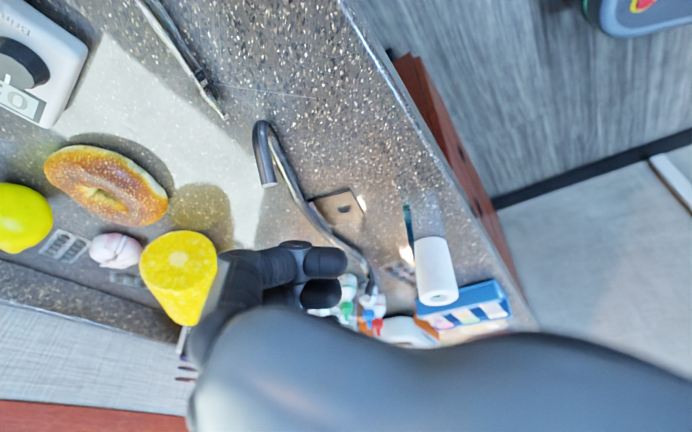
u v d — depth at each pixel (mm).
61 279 519
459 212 361
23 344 473
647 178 1292
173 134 280
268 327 69
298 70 231
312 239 412
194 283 362
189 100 253
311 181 325
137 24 209
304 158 300
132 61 229
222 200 352
